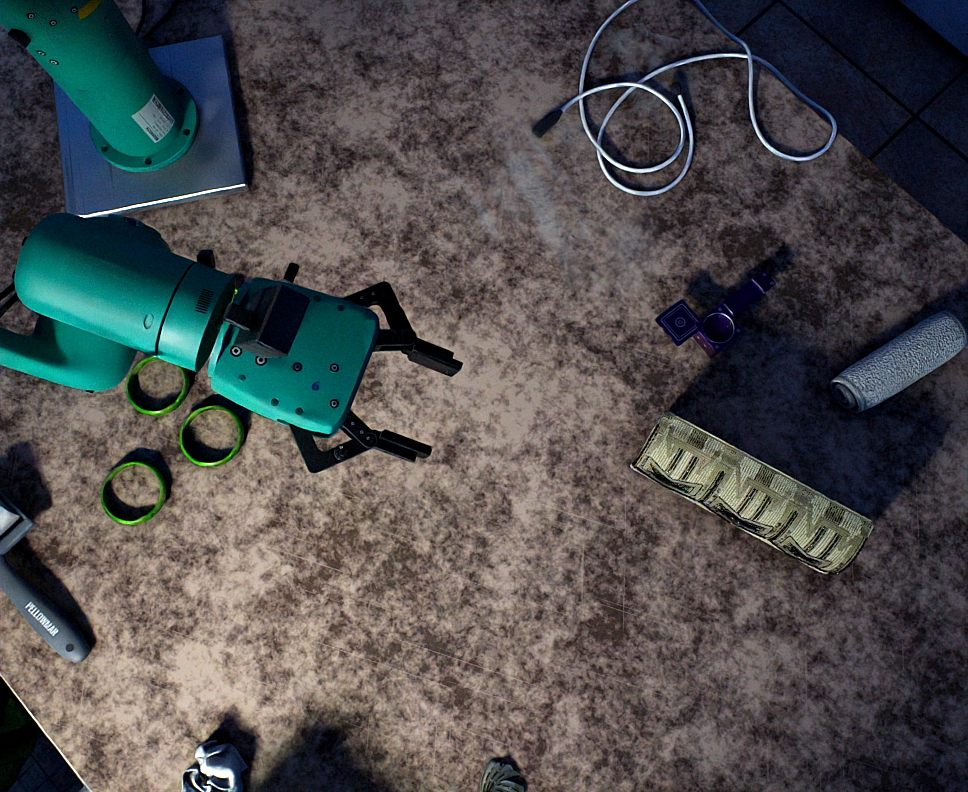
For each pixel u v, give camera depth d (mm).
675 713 864
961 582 896
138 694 864
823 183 1004
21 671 869
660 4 1061
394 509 911
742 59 1043
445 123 1020
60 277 568
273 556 898
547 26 1052
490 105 1026
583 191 1000
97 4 776
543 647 878
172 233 984
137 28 1028
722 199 999
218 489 915
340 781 846
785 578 896
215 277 602
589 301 968
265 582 892
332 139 1014
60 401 936
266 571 895
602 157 1010
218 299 592
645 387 944
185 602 886
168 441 927
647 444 843
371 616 884
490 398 940
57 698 863
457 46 1045
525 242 984
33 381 941
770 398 942
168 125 962
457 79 1034
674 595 891
